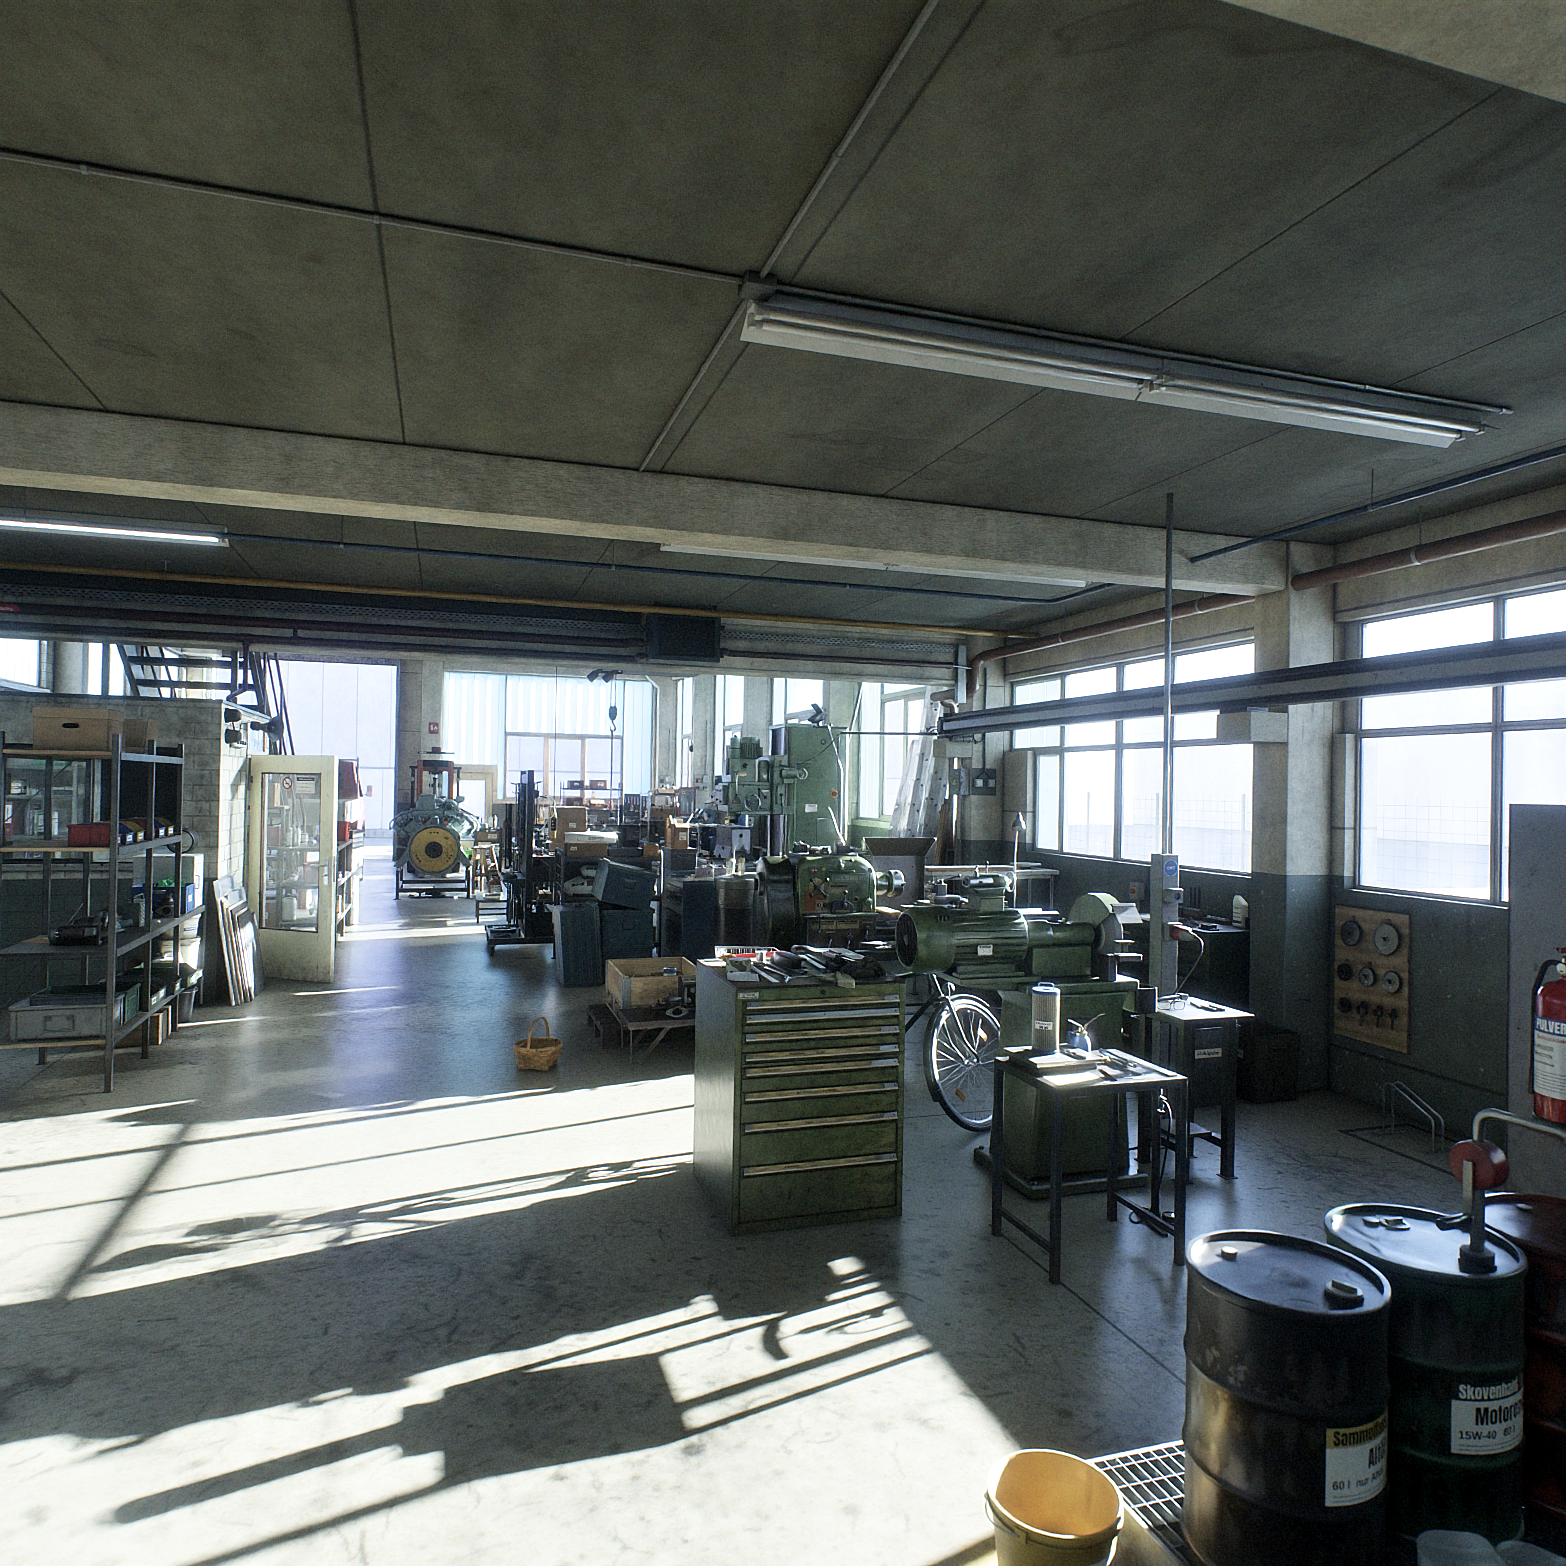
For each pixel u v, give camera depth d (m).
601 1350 3.359
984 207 2.828
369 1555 2.453
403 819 16.200
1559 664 4.573
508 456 5.030
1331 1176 5.013
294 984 9.271
